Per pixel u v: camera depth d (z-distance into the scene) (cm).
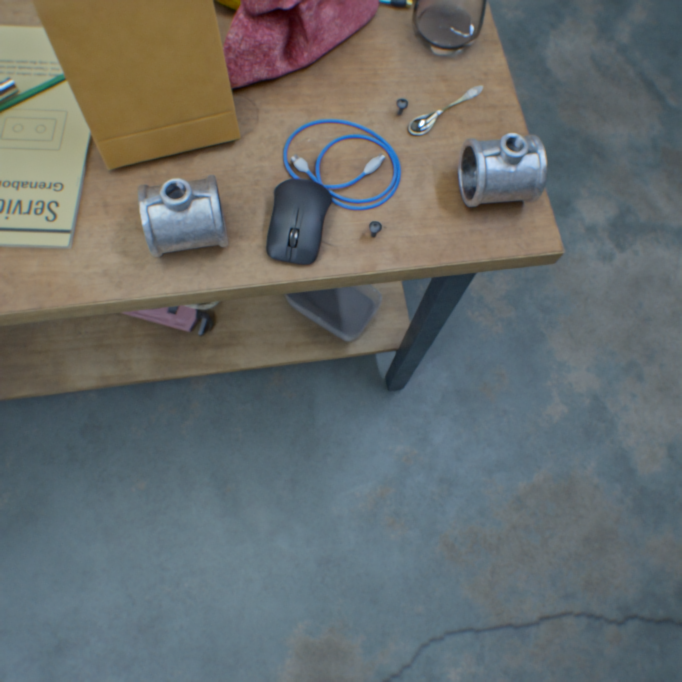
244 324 124.4
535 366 148.6
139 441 135.0
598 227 163.8
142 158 65.8
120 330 121.9
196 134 65.4
